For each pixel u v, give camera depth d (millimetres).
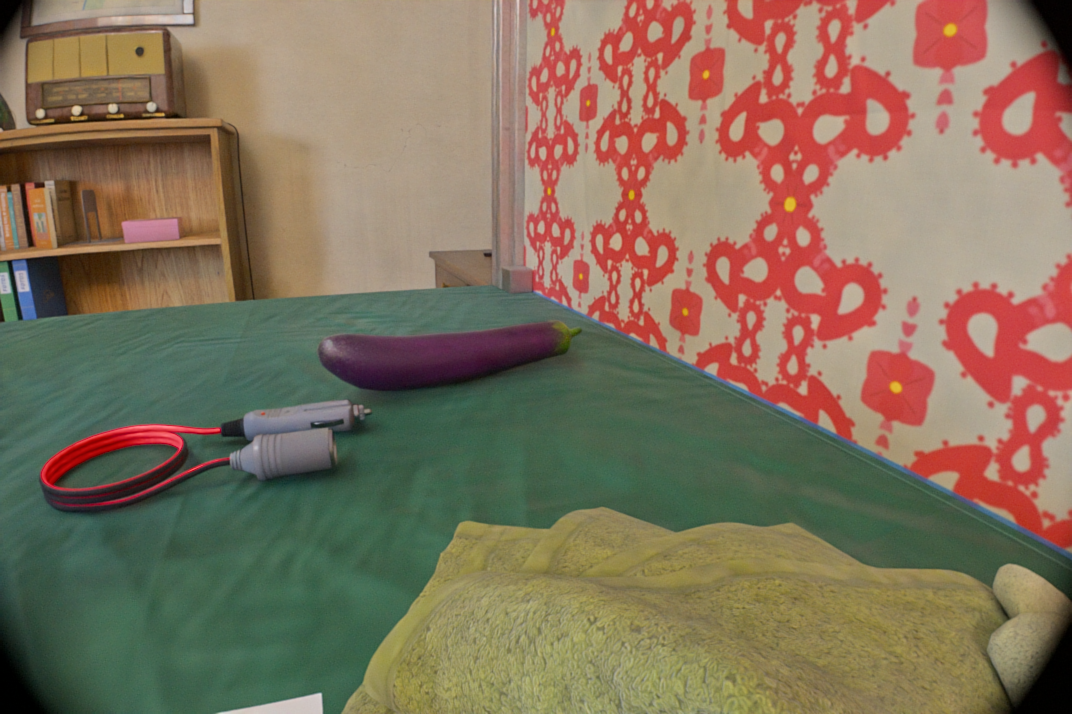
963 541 231
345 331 573
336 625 189
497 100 745
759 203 382
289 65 1742
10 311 1368
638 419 367
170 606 191
